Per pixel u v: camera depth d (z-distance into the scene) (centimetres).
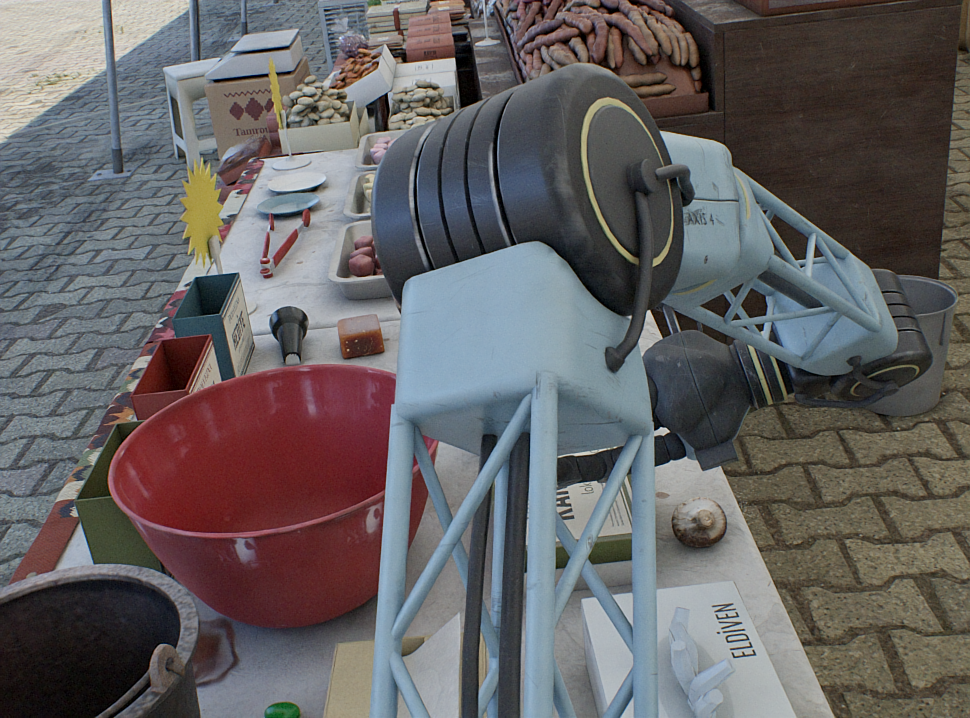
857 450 246.8
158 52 883.8
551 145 44.6
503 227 46.1
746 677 74.9
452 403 45.3
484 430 48.1
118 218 474.0
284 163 232.9
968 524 218.4
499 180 45.9
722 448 88.3
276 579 85.4
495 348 44.5
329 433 107.8
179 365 128.7
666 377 86.2
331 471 108.1
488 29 389.6
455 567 100.3
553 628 39.9
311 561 84.9
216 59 543.6
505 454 43.5
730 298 75.4
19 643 79.0
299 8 1035.2
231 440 106.1
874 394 86.1
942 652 187.3
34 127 666.4
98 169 556.1
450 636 81.1
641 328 46.4
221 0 1163.1
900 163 258.8
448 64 332.5
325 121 257.8
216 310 147.4
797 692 81.9
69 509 116.1
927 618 195.2
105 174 540.8
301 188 211.9
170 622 76.9
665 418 86.2
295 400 107.5
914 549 213.0
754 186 68.1
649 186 47.6
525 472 47.6
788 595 204.9
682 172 49.8
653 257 48.7
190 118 524.4
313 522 82.2
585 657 86.3
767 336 77.5
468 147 47.7
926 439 247.9
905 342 83.3
